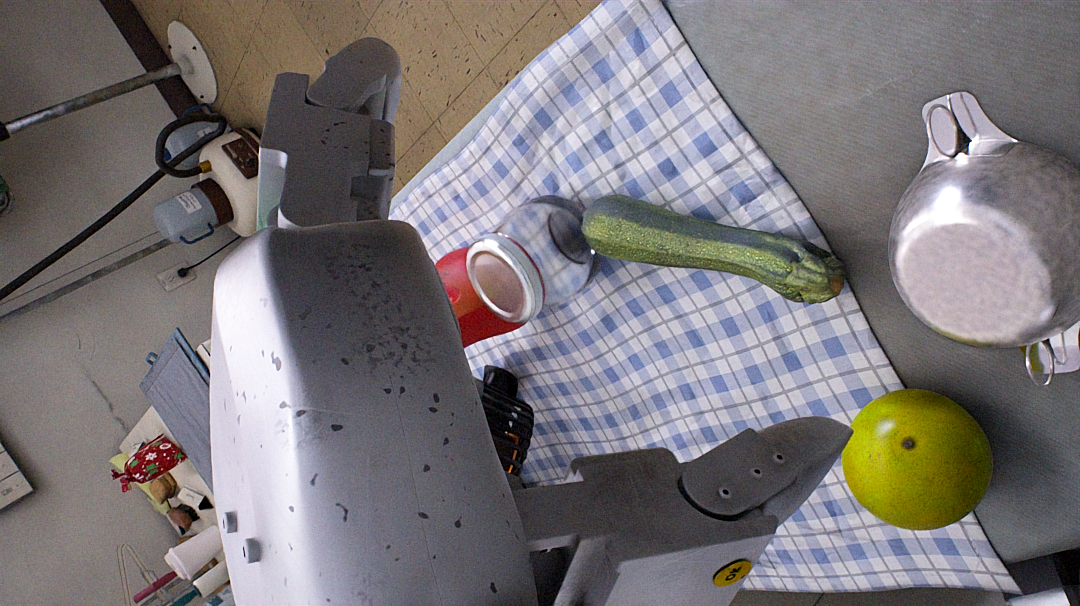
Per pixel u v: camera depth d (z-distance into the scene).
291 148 0.173
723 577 0.168
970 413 0.442
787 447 0.185
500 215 0.641
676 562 0.157
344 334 0.135
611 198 0.515
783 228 0.464
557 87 0.531
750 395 0.549
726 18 0.426
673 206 0.514
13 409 2.683
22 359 2.729
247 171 2.851
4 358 2.705
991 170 0.349
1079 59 0.328
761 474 0.173
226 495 0.158
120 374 2.864
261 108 2.882
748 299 0.509
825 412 0.511
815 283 0.418
